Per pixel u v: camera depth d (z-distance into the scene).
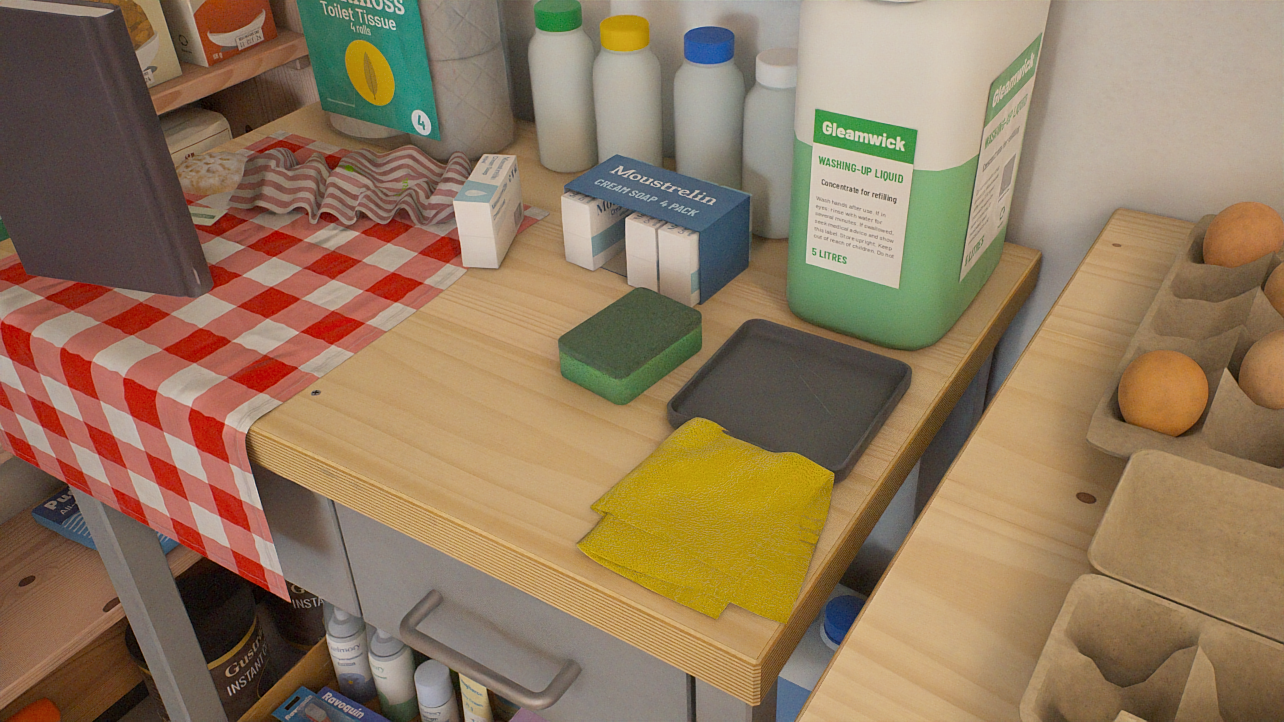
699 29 0.959
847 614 1.137
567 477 0.727
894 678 0.535
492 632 0.829
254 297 0.909
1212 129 0.839
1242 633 0.512
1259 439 0.654
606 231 0.928
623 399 0.782
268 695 1.337
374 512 0.745
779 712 1.179
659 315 0.821
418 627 0.889
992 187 0.811
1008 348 1.023
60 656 1.241
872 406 0.775
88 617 1.272
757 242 0.967
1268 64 0.800
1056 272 0.960
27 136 0.854
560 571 0.663
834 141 0.758
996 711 0.520
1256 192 0.846
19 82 0.827
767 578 0.647
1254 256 0.768
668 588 0.646
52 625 1.265
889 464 0.731
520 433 0.764
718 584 0.643
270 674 1.583
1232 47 0.806
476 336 0.860
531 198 1.041
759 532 0.673
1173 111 0.846
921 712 0.520
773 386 0.796
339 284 0.923
